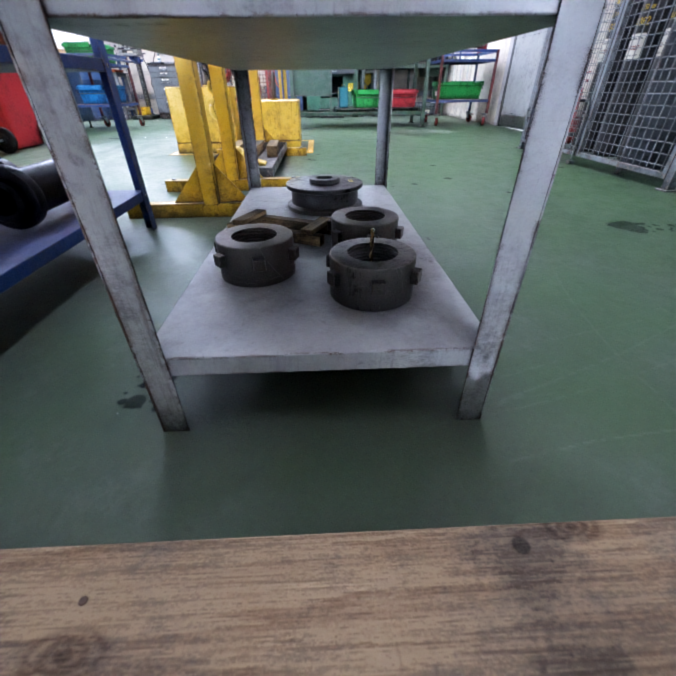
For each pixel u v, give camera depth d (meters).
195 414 0.597
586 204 1.624
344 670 0.219
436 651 0.226
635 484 0.485
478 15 0.306
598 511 0.454
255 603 0.249
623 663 0.221
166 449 0.539
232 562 0.270
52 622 0.241
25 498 0.477
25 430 0.572
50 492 0.483
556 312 0.854
